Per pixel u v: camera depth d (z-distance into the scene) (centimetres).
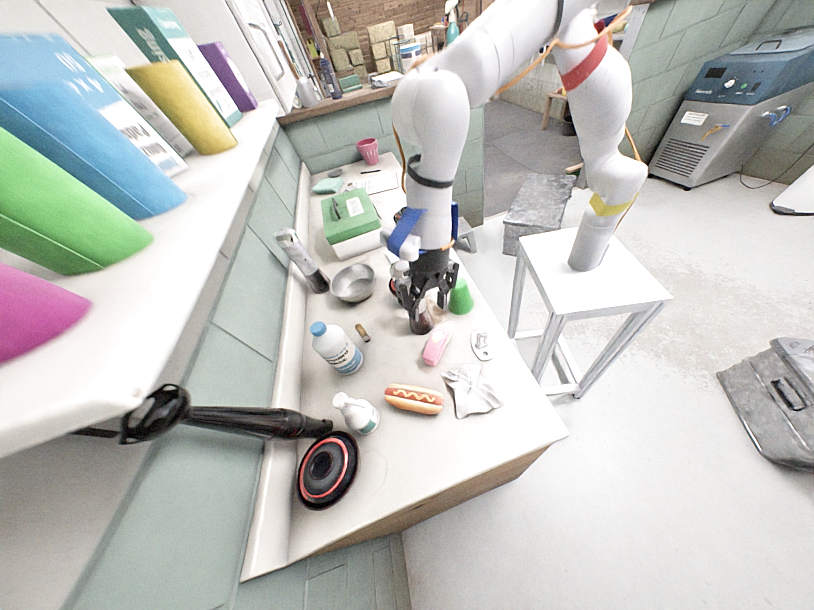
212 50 59.4
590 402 136.8
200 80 51.8
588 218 71.3
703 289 169.9
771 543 102.0
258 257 76.4
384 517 51.2
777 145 217.2
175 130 46.1
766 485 110.7
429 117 27.5
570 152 324.3
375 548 87.9
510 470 74.0
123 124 35.0
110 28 59.1
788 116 210.0
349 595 66.7
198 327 48.2
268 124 59.9
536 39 32.5
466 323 75.1
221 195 31.9
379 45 867.3
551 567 103.1
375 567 83.4
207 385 45.8
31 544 26.8
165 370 40.3
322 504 47.1
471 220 249.2
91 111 26.3
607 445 124.0
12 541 26.2
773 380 112.1
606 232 71.6
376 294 89.5
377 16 893.9
